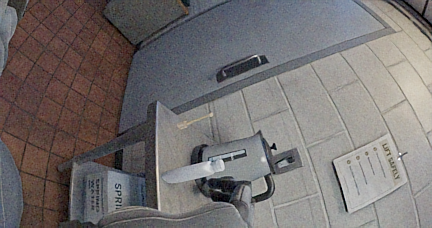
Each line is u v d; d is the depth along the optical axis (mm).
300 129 710
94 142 1004
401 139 467
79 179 578
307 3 1029
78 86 991
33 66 649
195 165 335
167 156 400
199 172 330
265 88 875
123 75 1519
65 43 919
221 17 1345
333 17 880
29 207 426
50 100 748
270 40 1004
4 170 306
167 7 1509
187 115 1011
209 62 1133
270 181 460
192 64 1199
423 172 354
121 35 1632
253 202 162
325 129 659
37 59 680
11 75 493
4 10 60
